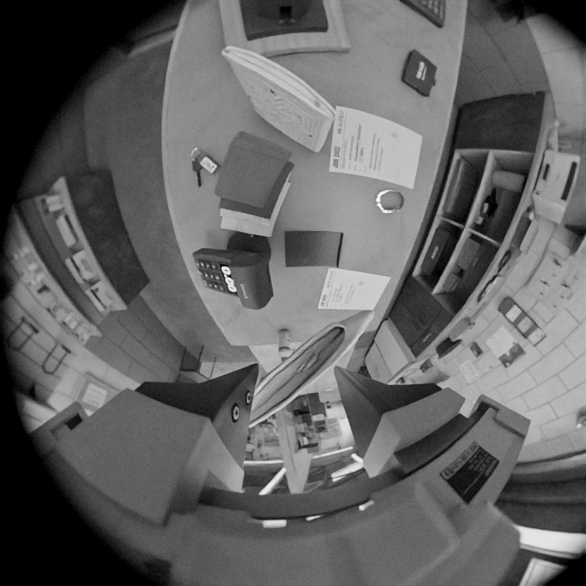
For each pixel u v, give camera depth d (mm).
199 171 116
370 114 137
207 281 197
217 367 1976
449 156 822
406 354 1846
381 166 224
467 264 1072
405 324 1845
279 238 276
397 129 165
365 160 210
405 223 337
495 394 898
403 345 1952
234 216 201
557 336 404
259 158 150
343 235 305
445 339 1390
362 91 98
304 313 447
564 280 348
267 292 207
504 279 934
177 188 111
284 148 158
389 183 256
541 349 535
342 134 163
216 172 136
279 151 158
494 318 1069
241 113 80
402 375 2053
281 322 442
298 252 310
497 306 1036
